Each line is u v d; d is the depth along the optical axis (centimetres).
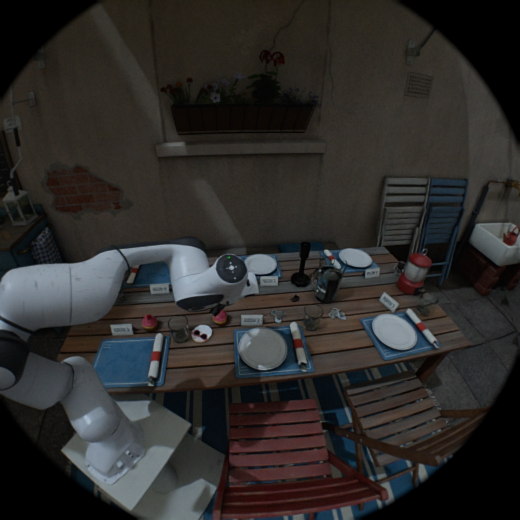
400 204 206.9
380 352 95.2
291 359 93.6
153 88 141.8
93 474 66.5
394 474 111.6
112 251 48.1
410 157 184.0
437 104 162.5
